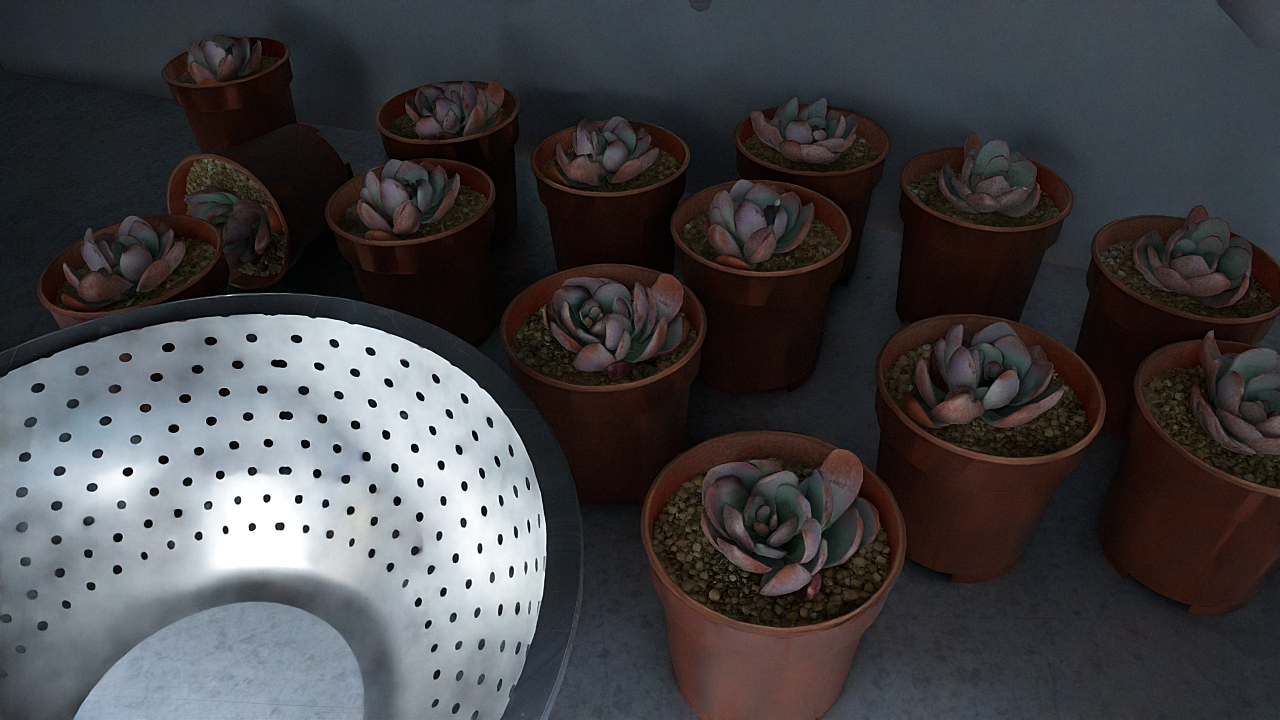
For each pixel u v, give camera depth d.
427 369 0.379
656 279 0.430
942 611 0.383
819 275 0.438
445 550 0.379
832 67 0.601
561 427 0.396
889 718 0.347
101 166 0.712
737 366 0.474
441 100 0.546
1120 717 0.343
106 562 0.391
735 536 0.301
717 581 0.312
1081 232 0.600
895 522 0.313
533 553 0.325
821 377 0.499
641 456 0.407
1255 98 0.510
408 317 0.386
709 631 0.294
